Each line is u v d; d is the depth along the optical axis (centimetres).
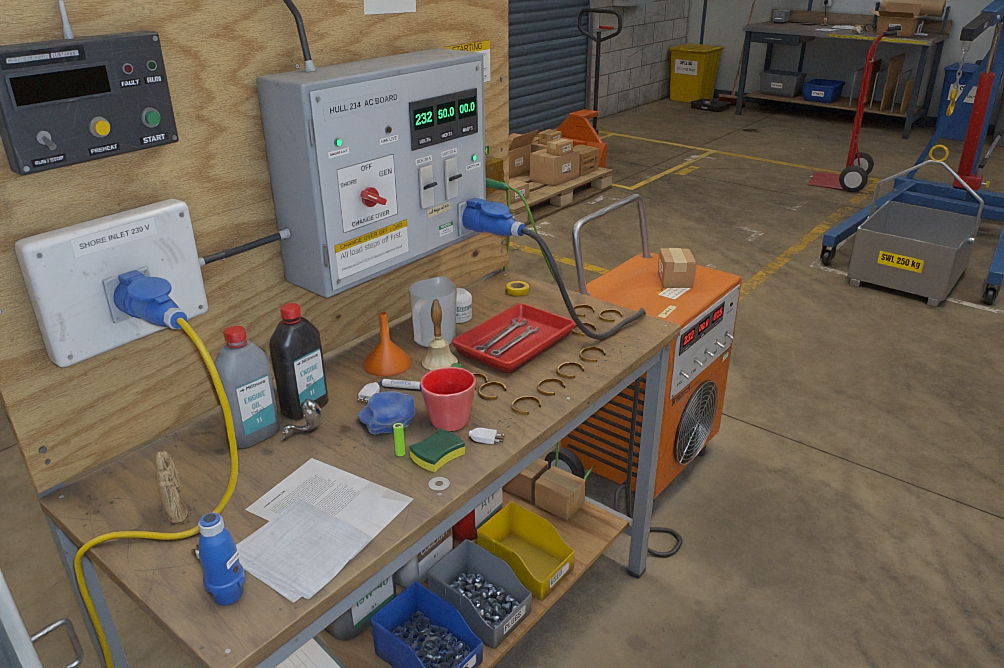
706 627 212.9
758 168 628.7
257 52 140.3
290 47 145.4
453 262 202.6
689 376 238.3
